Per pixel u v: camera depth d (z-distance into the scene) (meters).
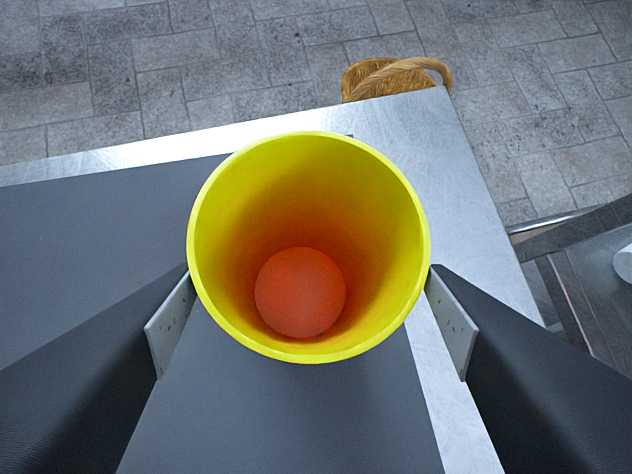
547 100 1.070
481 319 0.089
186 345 0.223
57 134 0.933
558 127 1.045
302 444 0.212
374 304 0.155
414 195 0.123
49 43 1.011
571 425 0.059
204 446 0.208
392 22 1.115
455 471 0.215
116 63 1.007
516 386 0.070
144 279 0.233
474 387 0.088
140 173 0.254
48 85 0.973
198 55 1.033
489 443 0.220
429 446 0.216
